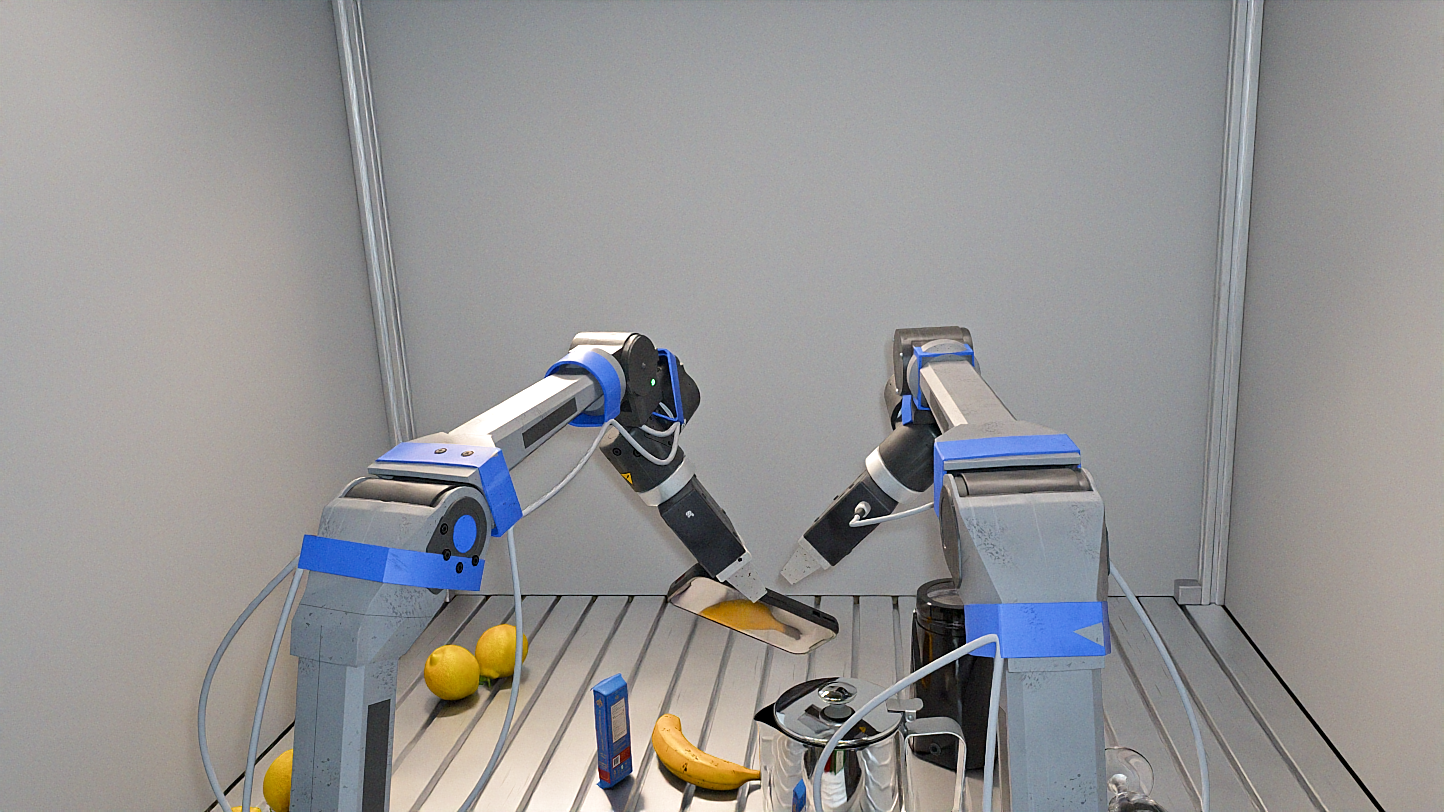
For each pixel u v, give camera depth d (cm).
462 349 153.4
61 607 91.9
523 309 150.9
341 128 142.7
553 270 148.9
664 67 140.4
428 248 150.3
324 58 138.6
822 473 151.5
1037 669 55.6
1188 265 138.6
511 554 69.5
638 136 143.0
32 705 88.5
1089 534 58.2
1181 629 139.9
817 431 150.1
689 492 91.1
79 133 95.1
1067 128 136.3
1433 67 89.9
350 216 144.7
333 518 65.3
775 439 151.1
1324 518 113.4
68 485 93.0
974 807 105.0
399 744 121.9
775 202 143.0
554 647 144.1
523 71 142.7
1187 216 137.1
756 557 155.9
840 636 142.9
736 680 132.6
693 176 143.4
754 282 146.0
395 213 149.6
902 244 142.3
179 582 107.6
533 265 149.1
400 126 146.5
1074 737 55.6
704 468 153.5
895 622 149.0
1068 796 55.6
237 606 117.3
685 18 138.6
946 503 62.5
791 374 148.5
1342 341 108.2
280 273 127.2
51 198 91.7
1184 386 142.5
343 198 142.9
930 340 85.3
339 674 60.7
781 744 87.8
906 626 144.9
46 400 90.7
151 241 104.4
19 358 87.9
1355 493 106.0
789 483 152.5
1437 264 89.9
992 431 66.4
